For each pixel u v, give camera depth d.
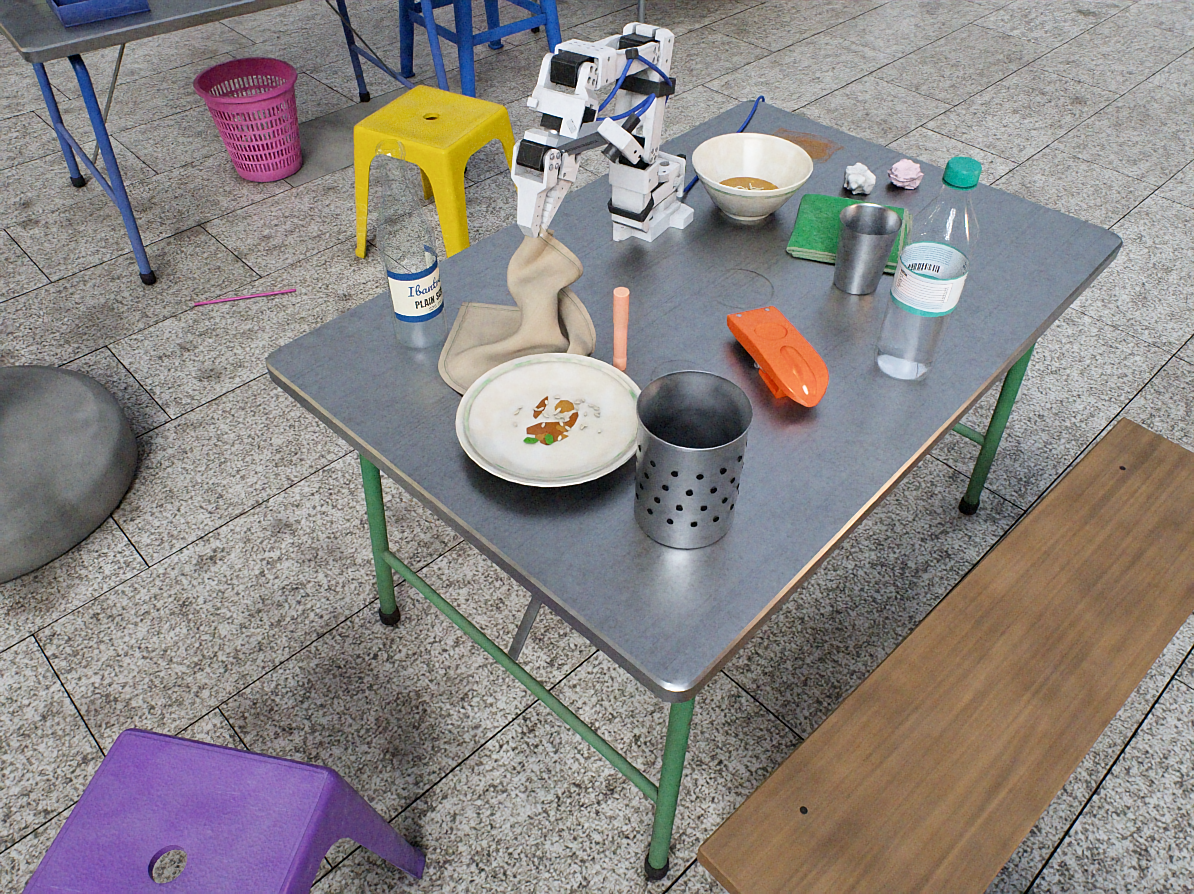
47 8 1.712
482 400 0.906
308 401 0.938
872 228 1.057
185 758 0.890
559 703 1.078
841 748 0.897
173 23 1.688
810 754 0.892
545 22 2.573
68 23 1.642
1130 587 1.034
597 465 0.844
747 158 1.215
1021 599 1.022
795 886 0.805
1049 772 0.879
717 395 0.776
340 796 0.891
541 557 0.789
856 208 1.043
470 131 1.834
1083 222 1.174
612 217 1.112
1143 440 1.202
